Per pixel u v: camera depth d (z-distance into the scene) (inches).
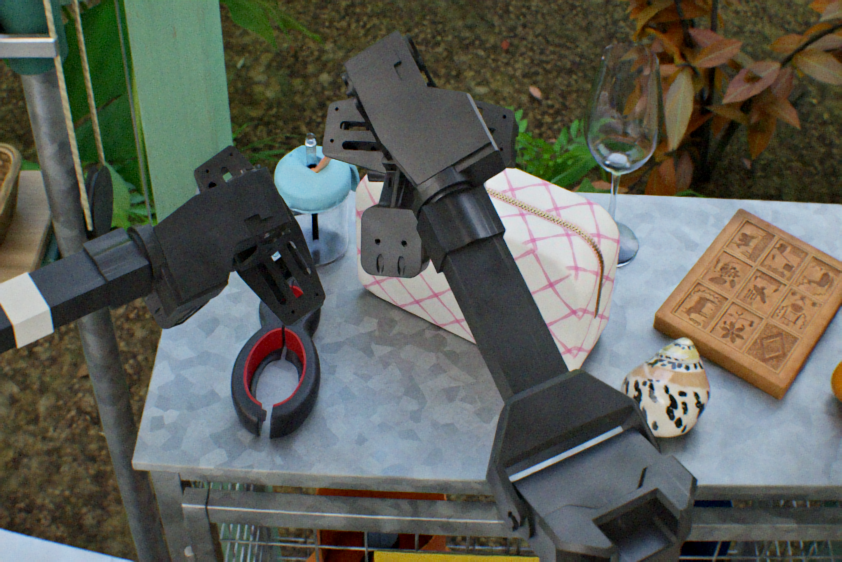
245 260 38.47
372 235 35.33
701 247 52.72
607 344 48.85
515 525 28.45
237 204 36.17
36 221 51.02
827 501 66.16
